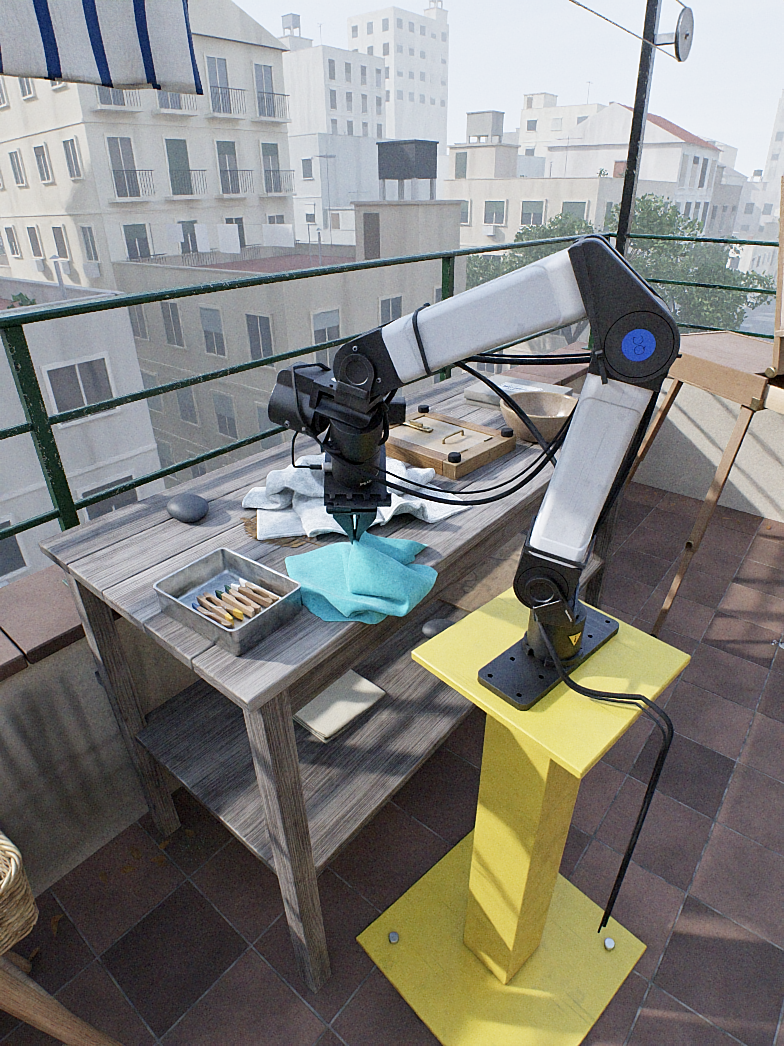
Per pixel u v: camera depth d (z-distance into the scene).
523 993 0.973
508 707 0.629
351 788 0.993
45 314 0.912
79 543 0.888
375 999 0.980
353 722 1.119
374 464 0.671
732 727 1.482
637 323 0.464
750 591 1.988
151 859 1.200
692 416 2.473
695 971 1.002
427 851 1.217
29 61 0.588
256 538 0.895
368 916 1.103
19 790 1.037
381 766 1.031
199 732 1.100
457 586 1.485
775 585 2.015
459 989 0.982
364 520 0.718
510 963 0.945
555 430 1.167
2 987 0.675
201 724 1.117
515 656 0.683
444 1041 0.915
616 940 1.043
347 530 0.739
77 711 1.086
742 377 1.531
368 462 0.658
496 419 1.341
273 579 0.751
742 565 2.127
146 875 1.172
